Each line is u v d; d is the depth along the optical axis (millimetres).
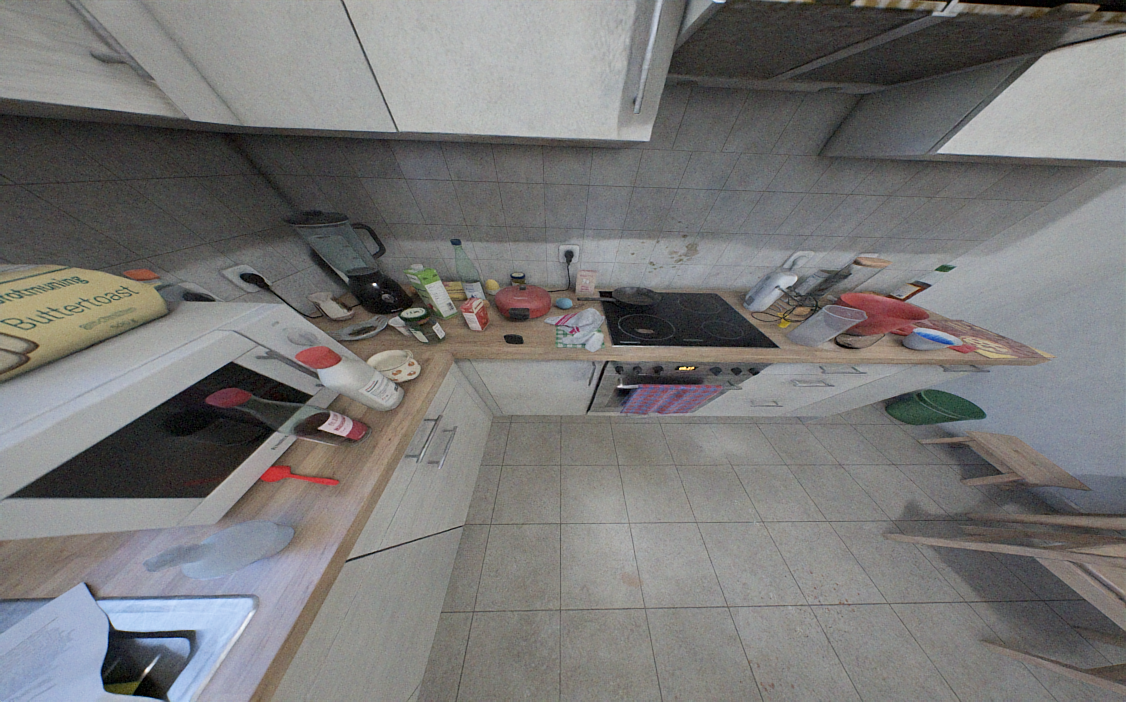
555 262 970
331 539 355
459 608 842
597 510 1092
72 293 309
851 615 857
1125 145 451
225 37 342
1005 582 940
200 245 583
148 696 251
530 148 653
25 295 281
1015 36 317
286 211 765
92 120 425
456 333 777
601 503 1115
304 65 364
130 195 487
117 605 295
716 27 323
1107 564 631
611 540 1007
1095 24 287
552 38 343
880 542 1029
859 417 1550
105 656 270
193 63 362
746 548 999
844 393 1073
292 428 395
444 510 756
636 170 698
